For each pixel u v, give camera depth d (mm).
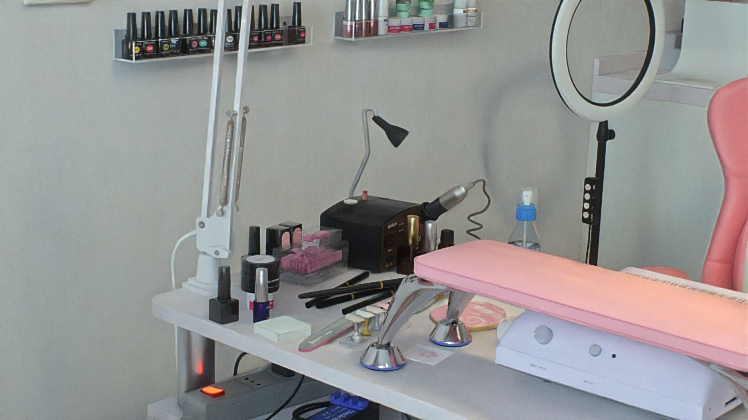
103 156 2019
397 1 2455
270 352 1602
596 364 1423
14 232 1918
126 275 2096
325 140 2405
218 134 2196
